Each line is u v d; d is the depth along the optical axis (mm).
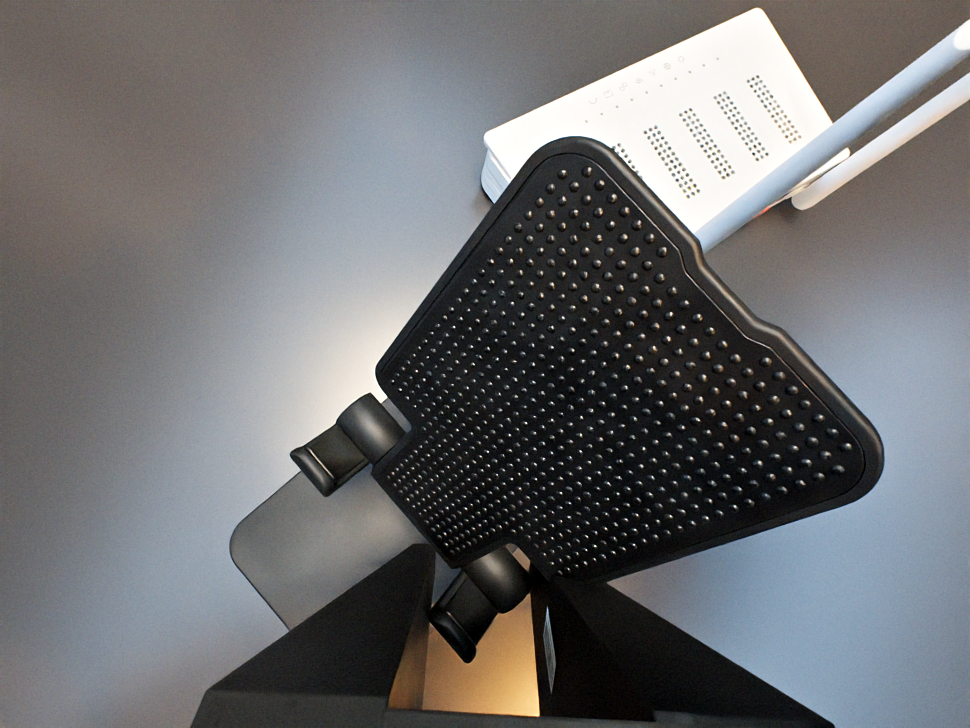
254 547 170
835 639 195
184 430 182
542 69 226
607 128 195
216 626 172
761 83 208
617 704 65
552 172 75
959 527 209
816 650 193
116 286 188
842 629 196
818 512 76
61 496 173
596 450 93
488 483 114
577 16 233
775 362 70
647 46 234
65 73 201
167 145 200
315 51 215
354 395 191
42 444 176
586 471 97
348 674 59
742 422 76
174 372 185
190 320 189
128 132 199
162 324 187
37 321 183
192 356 187
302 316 194
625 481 93
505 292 89
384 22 221
